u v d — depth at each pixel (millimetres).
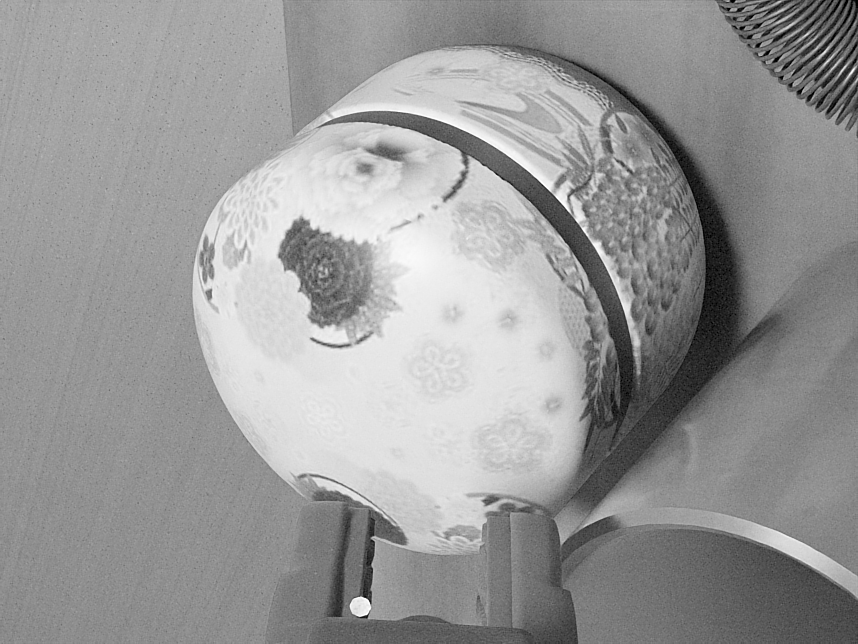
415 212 325
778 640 366
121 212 1946
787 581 375
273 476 2053
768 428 305
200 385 2034
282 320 339
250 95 1753
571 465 342
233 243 345
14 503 2376
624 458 432
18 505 2374
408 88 353
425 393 331
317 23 409
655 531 351
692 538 362
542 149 342
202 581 2241
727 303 391
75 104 1892
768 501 289
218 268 350
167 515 2204
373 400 336
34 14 1851
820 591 376
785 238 374
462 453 337
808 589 376
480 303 324
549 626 257
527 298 326
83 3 1805
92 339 2094
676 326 362
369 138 338
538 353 327
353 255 328
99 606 2402
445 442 336
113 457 2199
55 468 2279
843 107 336
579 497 447
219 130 1801
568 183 341
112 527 2282
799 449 299
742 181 372
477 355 327
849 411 307
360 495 354
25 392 2224
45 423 2237
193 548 2213
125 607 2368
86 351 2112
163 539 2236
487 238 325
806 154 361
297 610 257
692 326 370
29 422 2255
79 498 2287
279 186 337
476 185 331
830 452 298
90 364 2122
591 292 337
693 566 361
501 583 268
